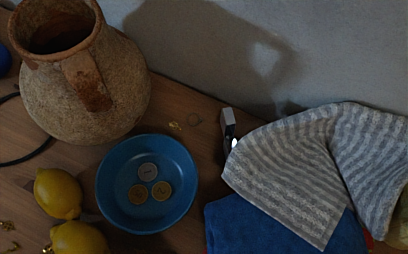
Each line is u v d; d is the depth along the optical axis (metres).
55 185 0.433
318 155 0.458
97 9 0.358
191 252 0.451
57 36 0.461
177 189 0.476
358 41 0.347
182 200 0.464
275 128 0.424
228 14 0.394
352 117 0.412
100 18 0.354
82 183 0.483
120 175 0.482
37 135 0.508
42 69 0.349
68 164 0.492
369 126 0.406
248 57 0.443
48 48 0.468
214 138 0.510
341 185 0.439
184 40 0.474
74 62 0.331
